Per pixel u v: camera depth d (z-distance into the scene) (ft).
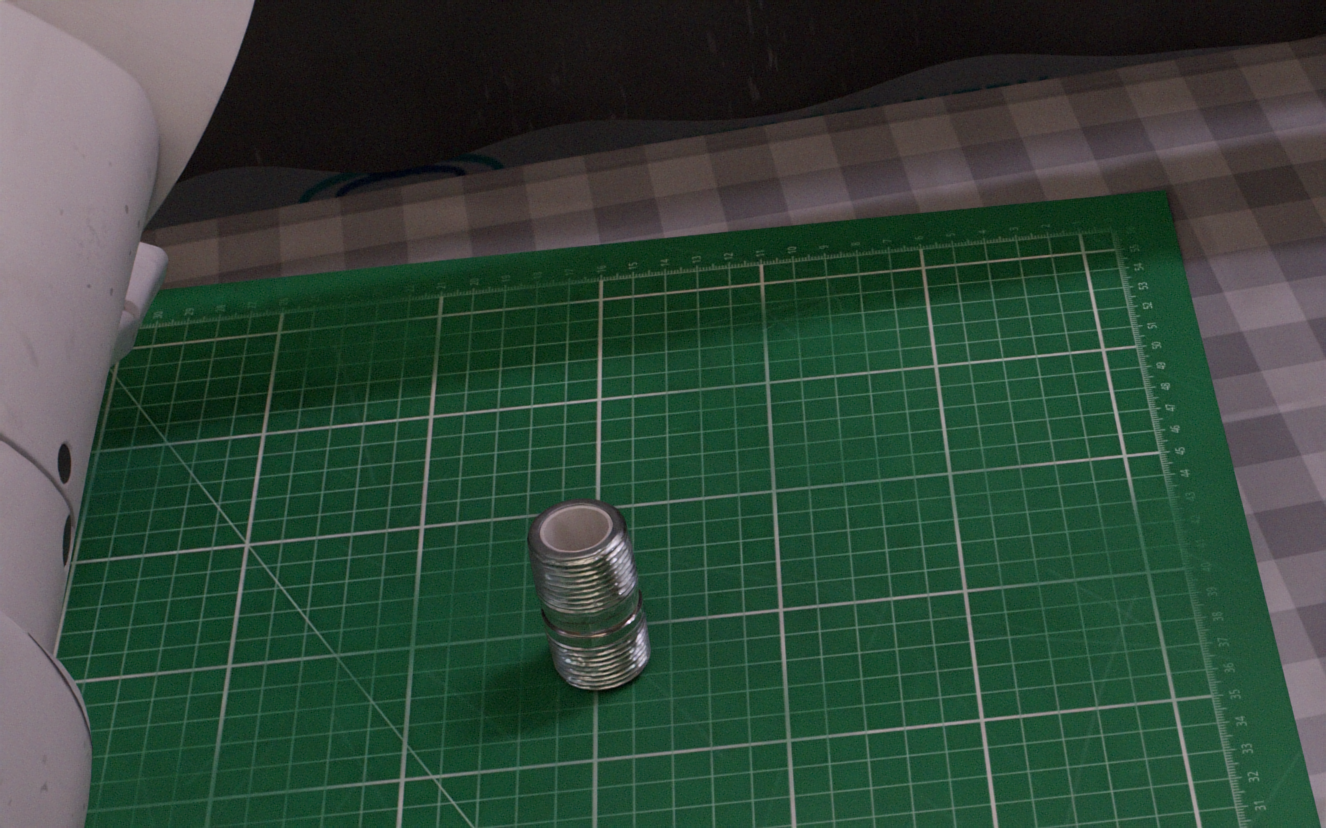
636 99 3.095
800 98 3.111
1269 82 3.129
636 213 2.982
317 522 2.617
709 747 2.388
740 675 2.451
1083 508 2.598
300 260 2.941
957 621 2.492
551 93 3.083
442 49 2.985
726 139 3.079
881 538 2.576
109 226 1.372
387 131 3.022
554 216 2.983
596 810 2.338
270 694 2.450
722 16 3.018
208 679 2.466
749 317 2.827
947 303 2.833
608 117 3.114
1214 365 2.761
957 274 2.868
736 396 2.734
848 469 2.649
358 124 3.013
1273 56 3.169
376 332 2.830
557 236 2.956
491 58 3.024
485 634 2.498
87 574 2.574
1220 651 2.455
